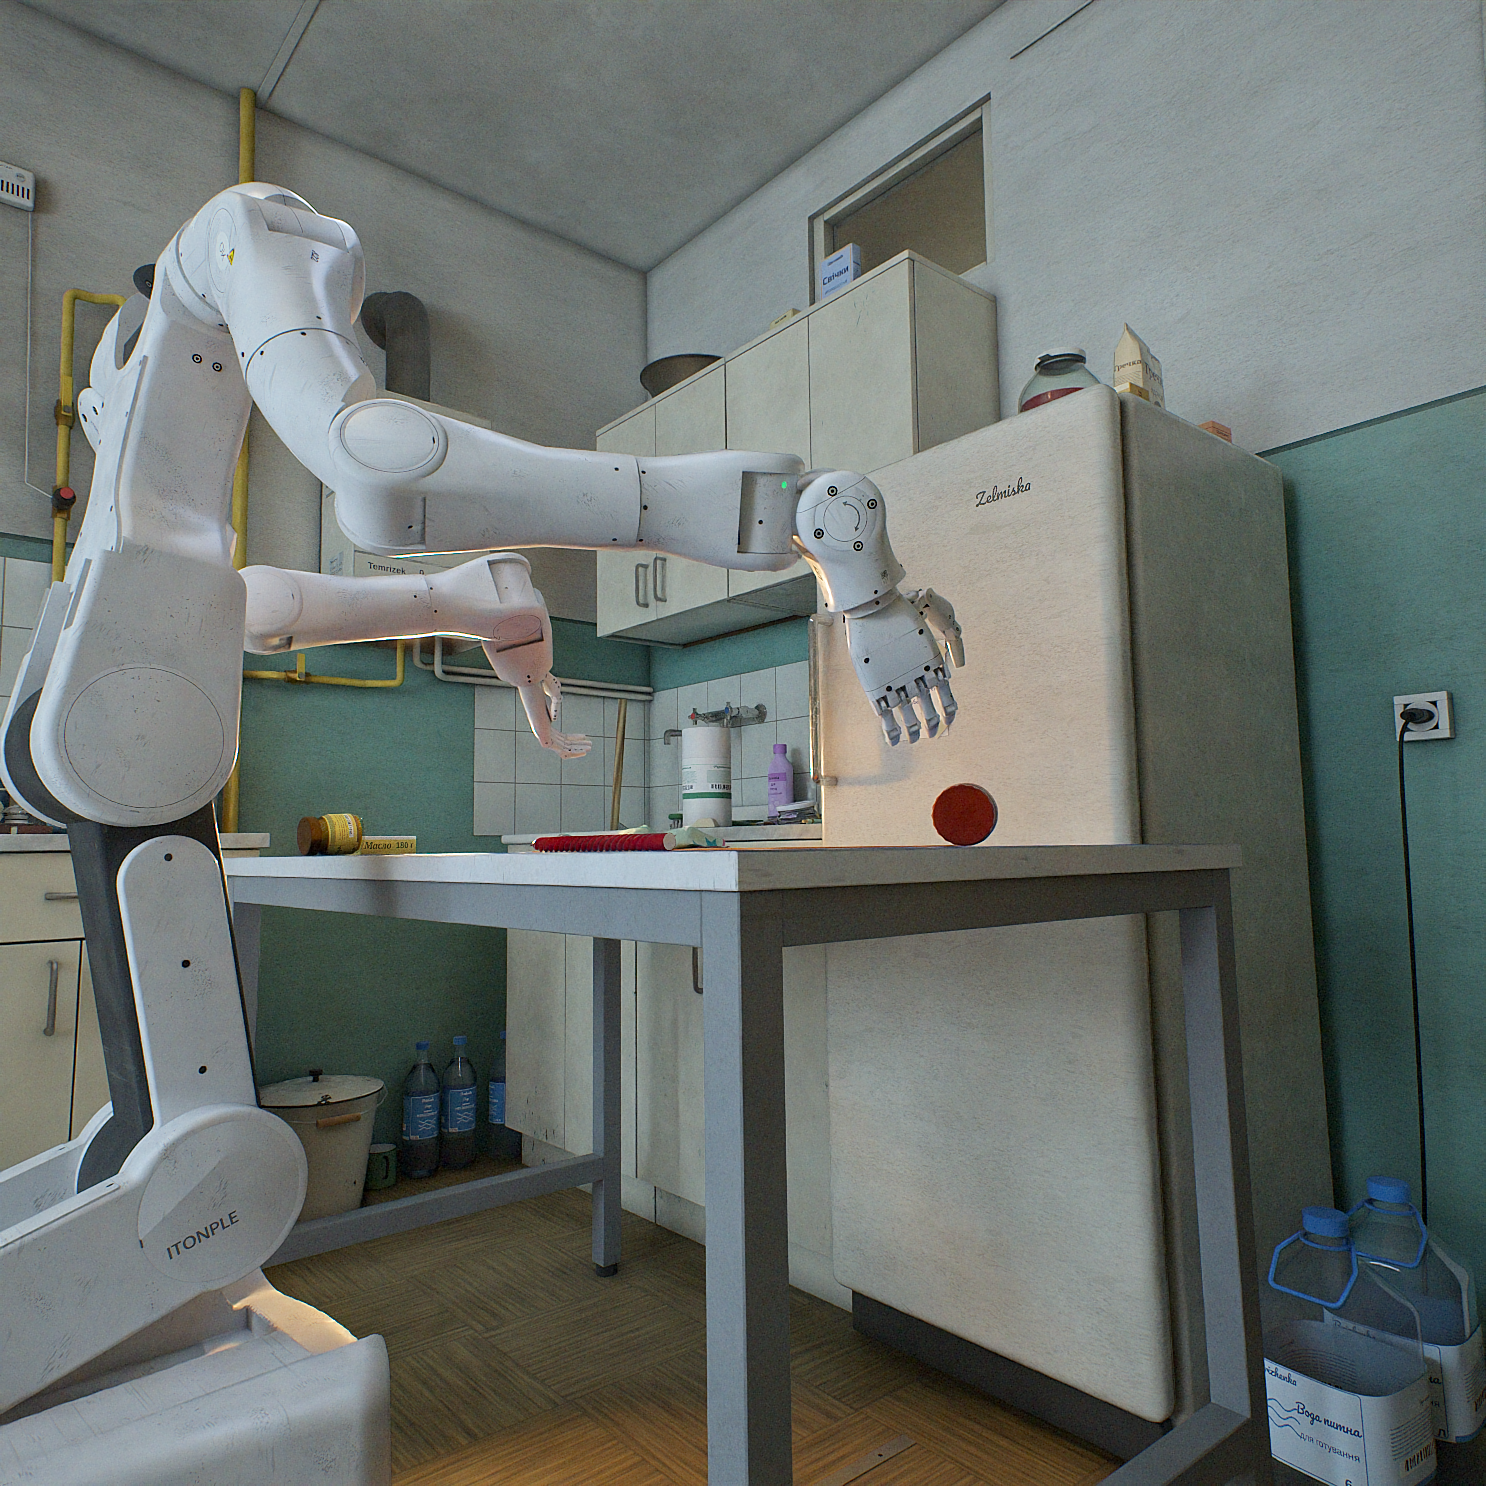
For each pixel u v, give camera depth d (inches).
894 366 85.93
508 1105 106.45
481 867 38.58
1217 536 63.72
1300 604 72.07
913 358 84.91
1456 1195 63.74
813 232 113.29
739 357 101.59
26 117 93.19
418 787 110.52
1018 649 59.82
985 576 61.86
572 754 61.52
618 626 115.58
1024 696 59.35
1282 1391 50.37
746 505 34.63
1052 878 37.43
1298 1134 63.74
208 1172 37.15
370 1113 94.12
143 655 37.01
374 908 47.18
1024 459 60.21
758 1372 27.07
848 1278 67.34
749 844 79.94
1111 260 84.60
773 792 106.82
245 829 99.30
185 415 39.95
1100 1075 54.64
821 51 99.35
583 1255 83.07
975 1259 60.01
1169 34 81.97
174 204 100.20
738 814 115.67
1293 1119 63.50
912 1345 64.89
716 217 124.51
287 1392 33.60
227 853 76.90
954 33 97.55
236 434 41.22
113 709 36.24
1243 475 66.72
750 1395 26.85
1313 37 73.76
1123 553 56.41
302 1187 39.31
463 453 31.69
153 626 37.31
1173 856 42.31
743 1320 26.96
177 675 37.72
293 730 102.85
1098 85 86.48
